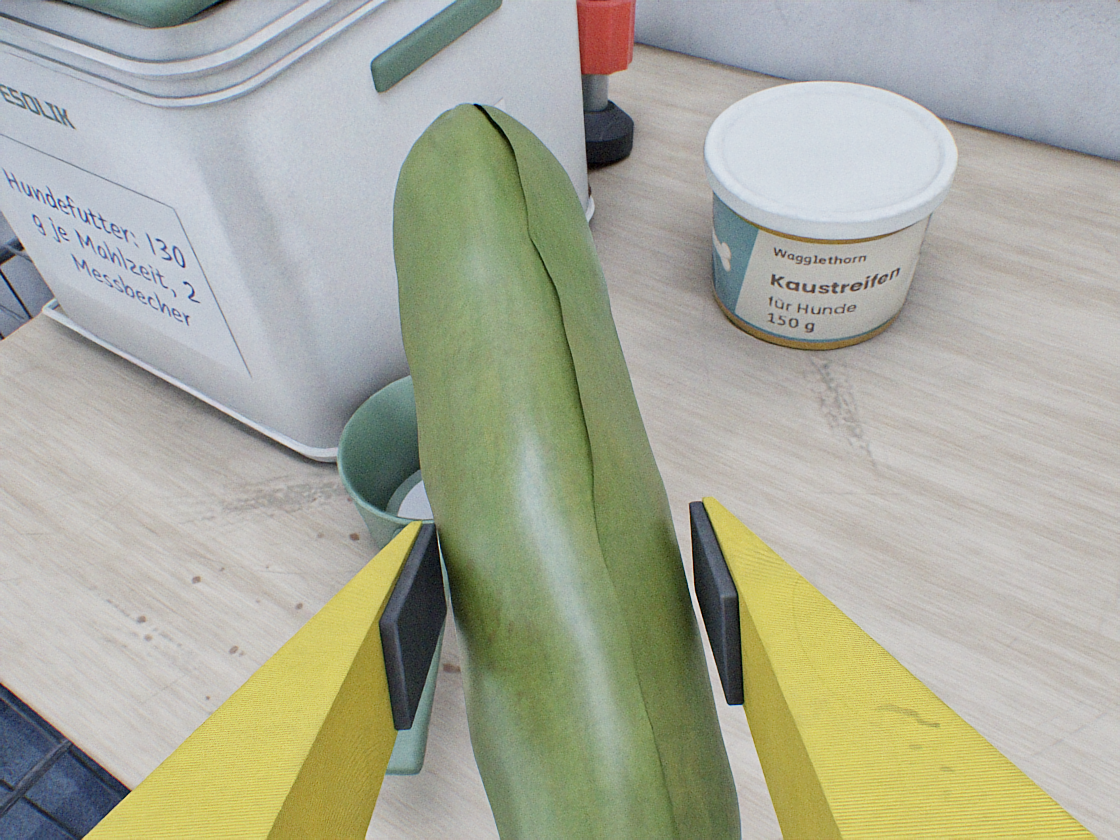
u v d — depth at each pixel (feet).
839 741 0.247
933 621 1.085
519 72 1.250
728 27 1.885
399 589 0.383
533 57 1.263
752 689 0.336
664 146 1.743
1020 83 1.644
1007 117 1.695
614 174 1.697
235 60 0.864
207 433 1.357
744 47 1.895
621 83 1.898
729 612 0.353
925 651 1.061
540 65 1.284
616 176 1.693
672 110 1.820
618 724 0.368
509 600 0.397
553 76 1.320
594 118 1.668
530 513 0.406
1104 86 1.572
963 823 0.212
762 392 1.332
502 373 0.440
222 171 0.941
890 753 0.240
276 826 0.237
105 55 0.871
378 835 0.973
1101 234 1.497
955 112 1.742
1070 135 1.654
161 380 1.435
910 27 1.685
